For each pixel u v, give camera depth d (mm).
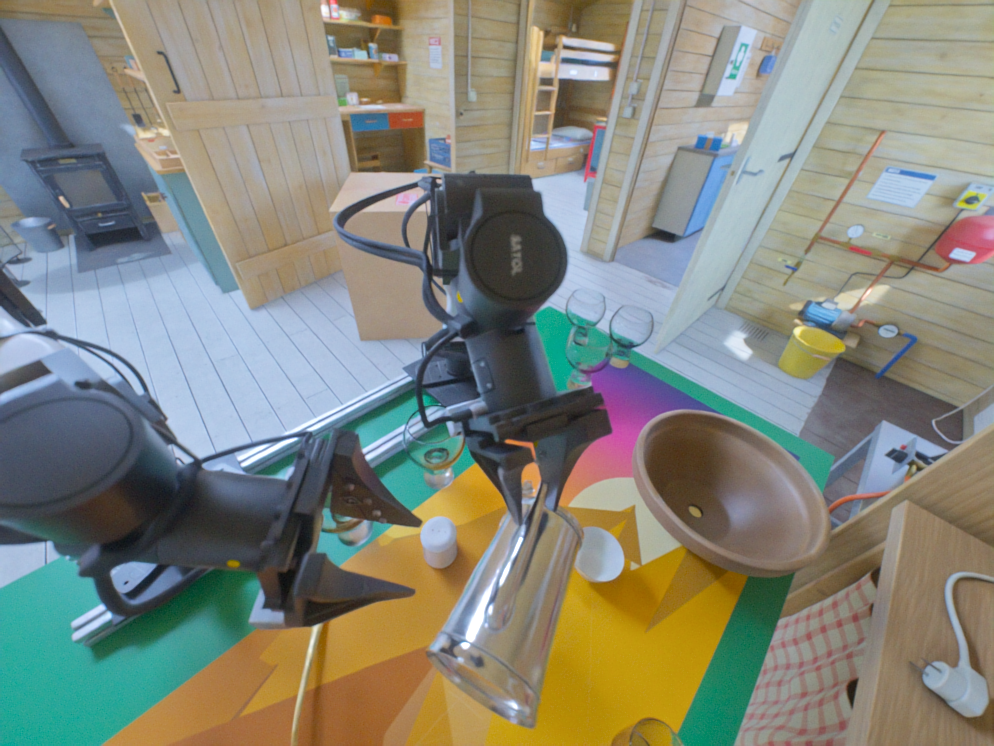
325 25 3595
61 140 2640
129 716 412
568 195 4902
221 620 489
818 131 1948
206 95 1753
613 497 663
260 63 1891
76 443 148
